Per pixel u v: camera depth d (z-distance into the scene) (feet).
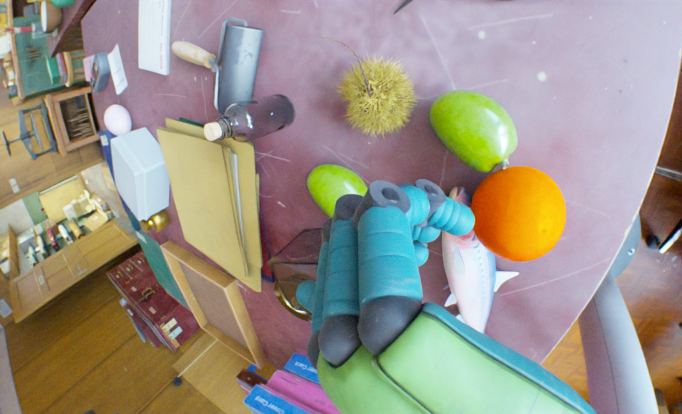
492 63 0.581
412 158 0.800
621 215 0.547
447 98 0.577
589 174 0.564
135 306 6.518
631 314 2.580
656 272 2.216
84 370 5.346
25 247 9.918
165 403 5.186
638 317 2.524
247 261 1.391
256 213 1.144
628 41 0.379
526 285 0.786
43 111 5.959
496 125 0.527
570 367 3.452
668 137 1.705
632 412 0.785
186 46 0.926
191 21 0.950
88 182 13.415
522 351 0.903
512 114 0.612
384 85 0.638
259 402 1.344
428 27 0.612
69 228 12.857
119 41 1.292
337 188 0.807
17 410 3.152
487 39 0.560
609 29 0.394
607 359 1.216
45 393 4.126
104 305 7.936
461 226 0.291
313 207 1.077
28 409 3.404
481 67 0.599
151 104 1.356
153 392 5.391
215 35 0.927
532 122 0.594
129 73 1.362
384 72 0.650
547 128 0.580
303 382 1.521
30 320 6.282
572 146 0.563
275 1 0.758
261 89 0.943
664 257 2.104
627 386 0.944
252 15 0.817
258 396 1.385
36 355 5.107
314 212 1.086
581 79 0.485
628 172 0.500
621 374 1.041
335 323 0.212
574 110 0.525
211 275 1.724
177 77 1.141
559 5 0.434
